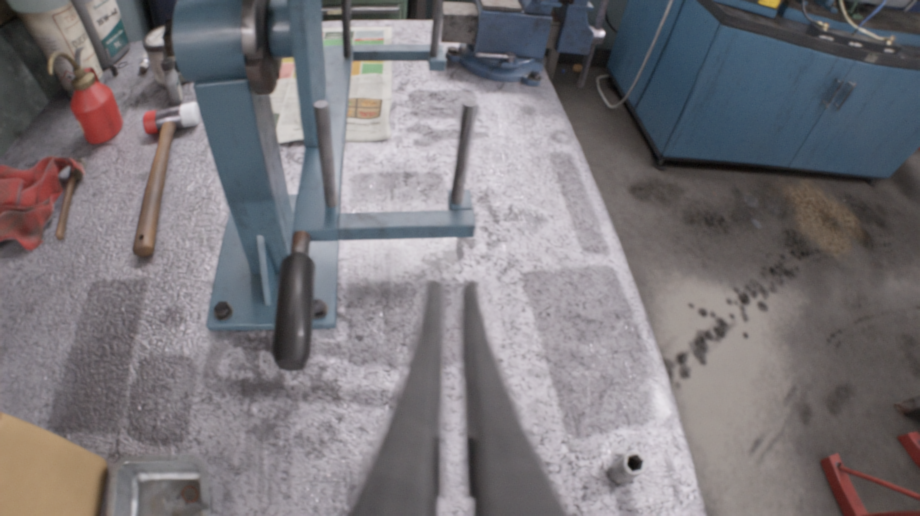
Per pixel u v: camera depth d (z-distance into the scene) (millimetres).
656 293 1752
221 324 498
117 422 417
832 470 1298
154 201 580
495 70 858
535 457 85
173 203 610
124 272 532
